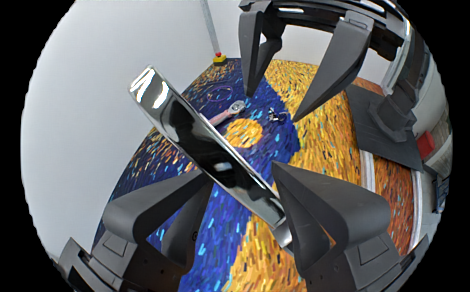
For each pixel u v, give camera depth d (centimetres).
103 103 29.5
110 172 36.8
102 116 30.4
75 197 22.5
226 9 49.9
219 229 27.7
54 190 14.3
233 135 41.7
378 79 43.1
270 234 25.3
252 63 9.7
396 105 22.8
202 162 6.3
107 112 31.8
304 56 59.0
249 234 26.1
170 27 41.0
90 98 24.5
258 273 20.8
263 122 42.5
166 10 34.3
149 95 5.0
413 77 11.6
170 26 40.7
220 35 66.1
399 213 16.9
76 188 23.2
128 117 40.4
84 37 13.4
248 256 23.4
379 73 40.2
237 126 43.4
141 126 47.1
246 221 27.8
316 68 57.6
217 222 28.7
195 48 60.1
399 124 22.7
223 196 32.0
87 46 16.2
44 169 10.9
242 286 19.5
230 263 23.0
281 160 34.4
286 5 6.4
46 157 12.0
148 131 51.1
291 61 64.5
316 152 33.5
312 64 60.5
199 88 62.0
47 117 11.0
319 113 40.7
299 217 5.9
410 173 20.4
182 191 5.5
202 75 70.3
